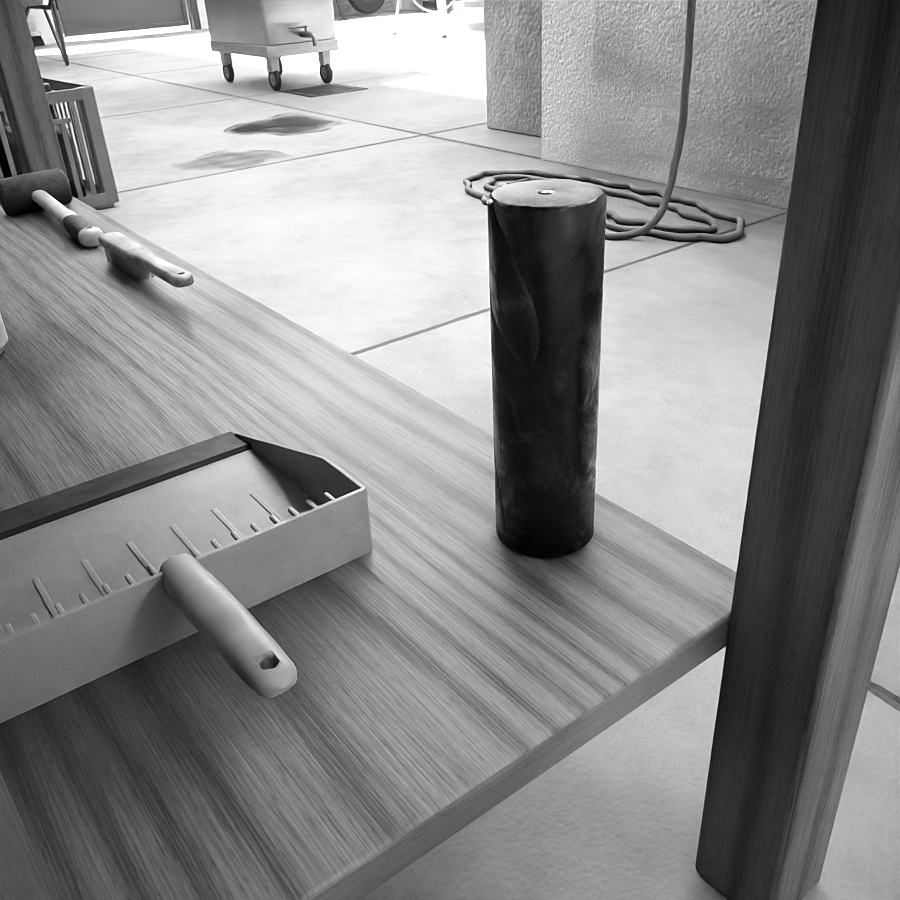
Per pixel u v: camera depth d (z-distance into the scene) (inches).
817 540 16.88
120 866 14.95
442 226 80.09
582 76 93.58
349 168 103.39
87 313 38.80
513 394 19.82
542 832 25.20
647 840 24.81
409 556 22.15
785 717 19.16
